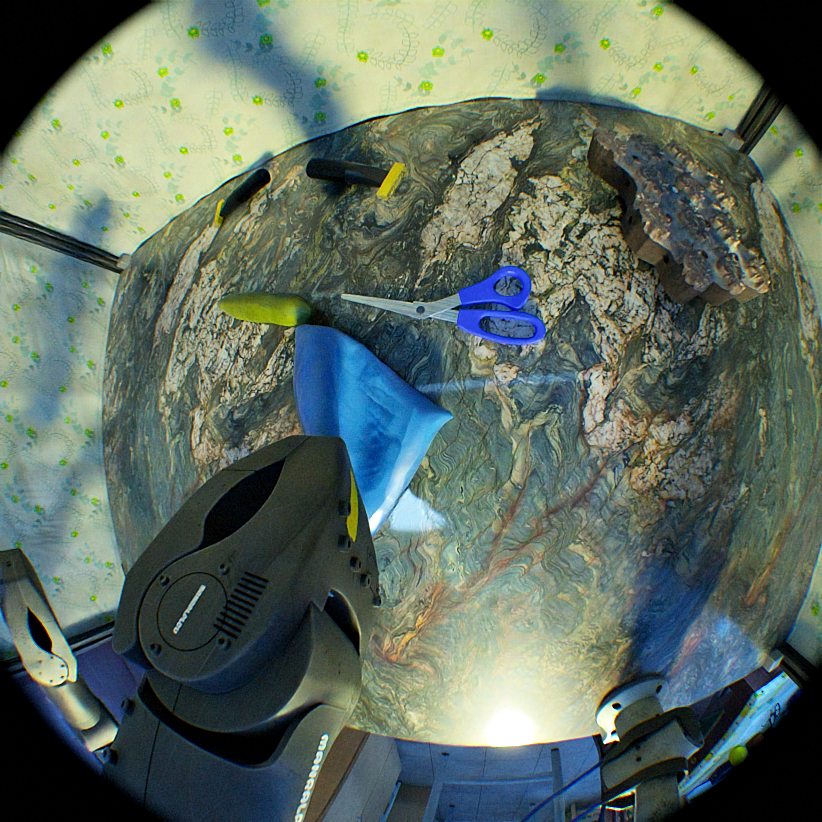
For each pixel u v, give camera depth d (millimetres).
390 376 260
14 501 196
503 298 252
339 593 91
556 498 243
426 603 266
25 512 219
